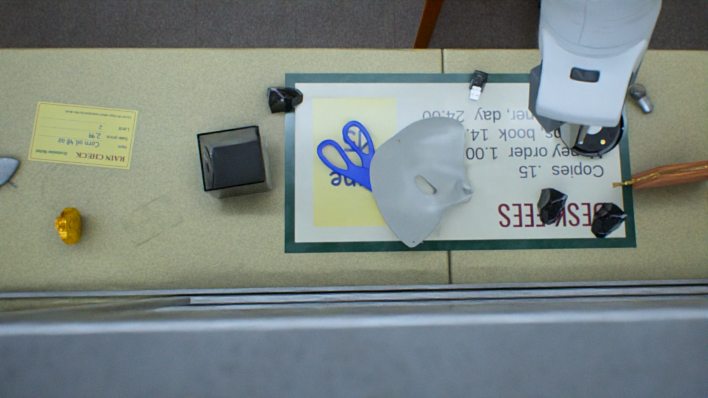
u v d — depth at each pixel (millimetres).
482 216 870
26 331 149
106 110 861
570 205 880
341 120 878
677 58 922
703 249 883
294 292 840
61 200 840
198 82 874
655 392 156
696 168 811
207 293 822
